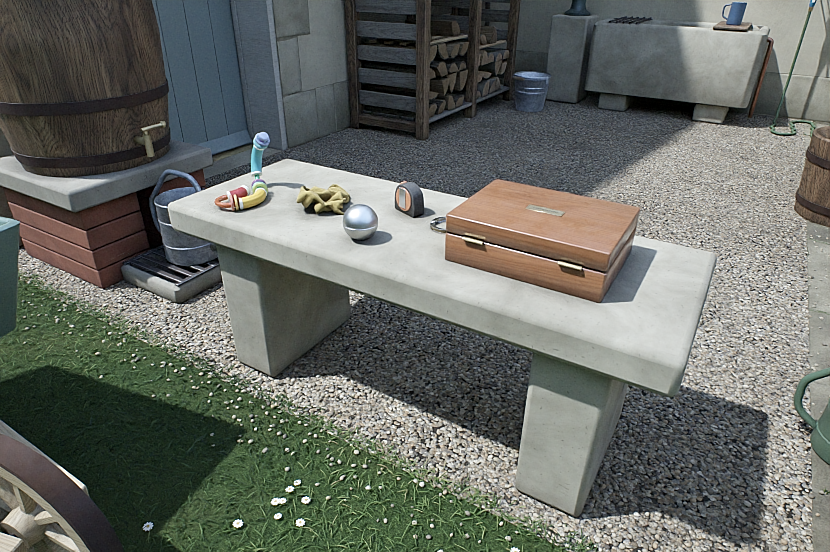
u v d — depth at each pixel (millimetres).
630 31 3825
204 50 2894
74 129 1674
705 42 3624
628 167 3003
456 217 1010
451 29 3538
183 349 1574
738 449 1261
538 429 1046
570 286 947
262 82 3076
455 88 3706
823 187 2297
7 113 1640
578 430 997
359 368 1506
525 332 918
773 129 3660
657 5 4124
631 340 842
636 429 1309
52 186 1687
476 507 1117
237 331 1451
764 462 1228
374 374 1485
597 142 3417
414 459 1232
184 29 2765
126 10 1646
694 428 1318
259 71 3054
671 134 3592
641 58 3860
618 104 4103
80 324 1666
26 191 1779
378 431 1305
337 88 3476
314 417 1337
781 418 1348
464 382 1459
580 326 874
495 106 4238
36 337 1608
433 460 1230
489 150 3255
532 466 1095
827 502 1134
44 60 1555
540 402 1016
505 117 3951
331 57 3362
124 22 1646
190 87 2880
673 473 1201
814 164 2322
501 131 3623
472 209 1039
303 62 3172
